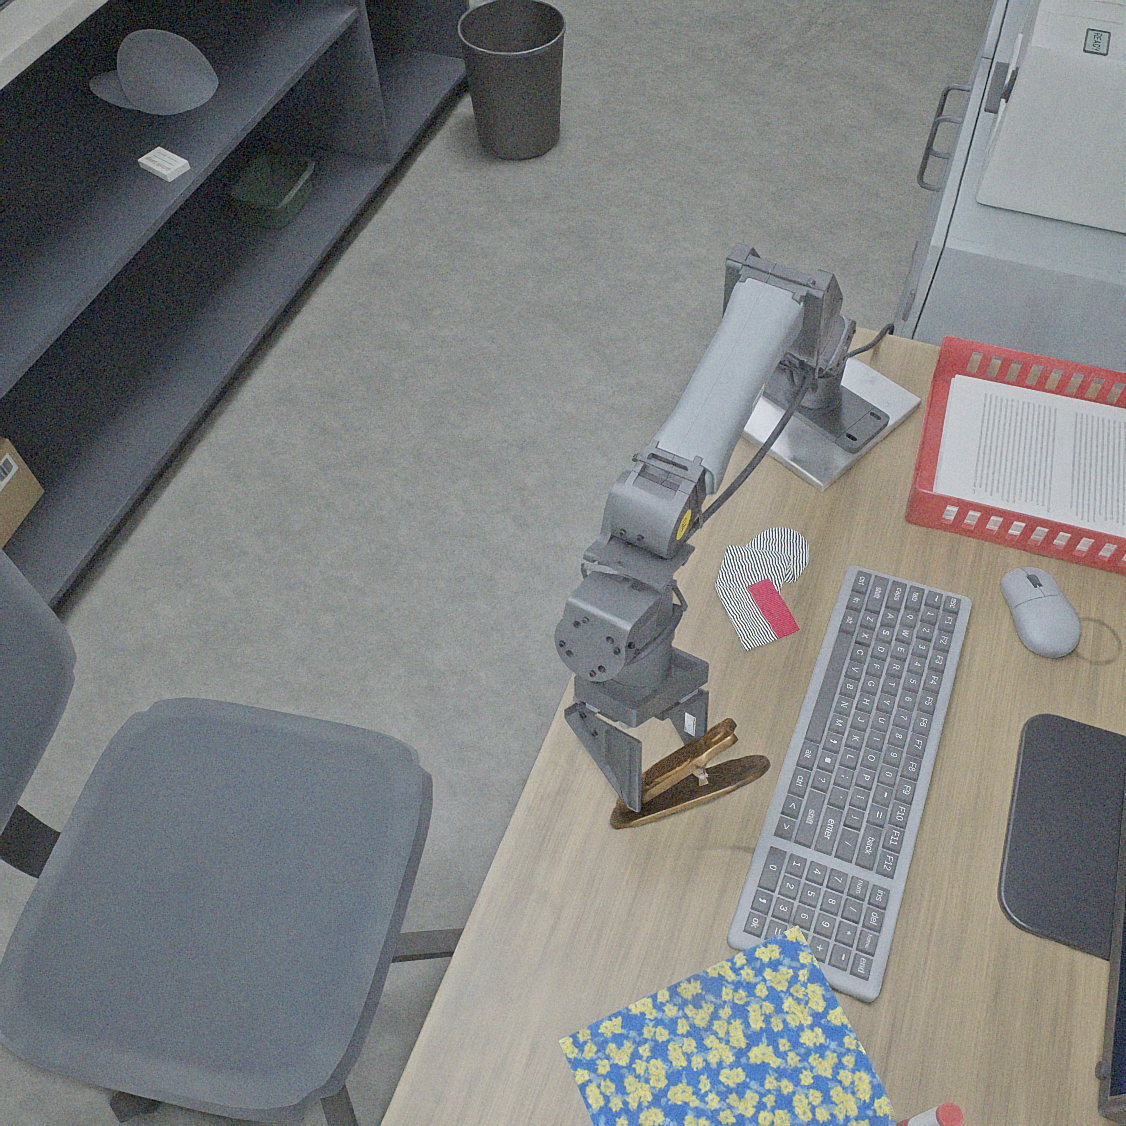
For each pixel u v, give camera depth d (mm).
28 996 1144
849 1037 867
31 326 1743
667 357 2374
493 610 1995
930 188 1654
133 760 1304
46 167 2001
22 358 1700
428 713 1872
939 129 2859
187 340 2297
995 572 1138
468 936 928
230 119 2079
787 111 2922
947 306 1336
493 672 1918
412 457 2219
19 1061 1554
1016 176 1259
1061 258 1253
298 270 2424
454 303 2494
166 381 2226
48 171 1994
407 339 2426
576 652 789
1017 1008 883
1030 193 1269
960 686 1059
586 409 2288
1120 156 1194
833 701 1037
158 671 1934
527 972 909
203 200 2584
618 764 882
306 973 1155
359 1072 1537
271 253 2461
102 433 2144
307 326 2459
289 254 2458
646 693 868
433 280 2543
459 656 1938
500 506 2138
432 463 2208
